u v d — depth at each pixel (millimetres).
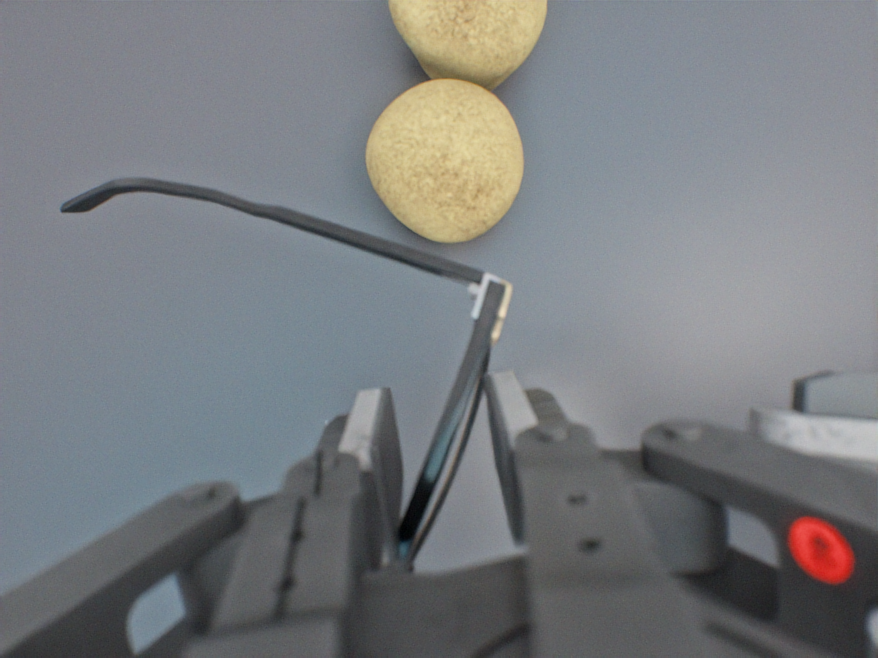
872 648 62
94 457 260
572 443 98
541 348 261
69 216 264
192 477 260
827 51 264
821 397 96
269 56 265
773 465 82
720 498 84
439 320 261
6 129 265
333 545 69
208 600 94
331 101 264
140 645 258
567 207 262
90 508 260
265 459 260
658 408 259
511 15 216
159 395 261
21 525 260
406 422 260
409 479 259
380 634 63
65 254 263
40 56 266
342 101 264
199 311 262
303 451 260
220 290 262
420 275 262
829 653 74
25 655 68
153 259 263
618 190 262
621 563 59
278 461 260
